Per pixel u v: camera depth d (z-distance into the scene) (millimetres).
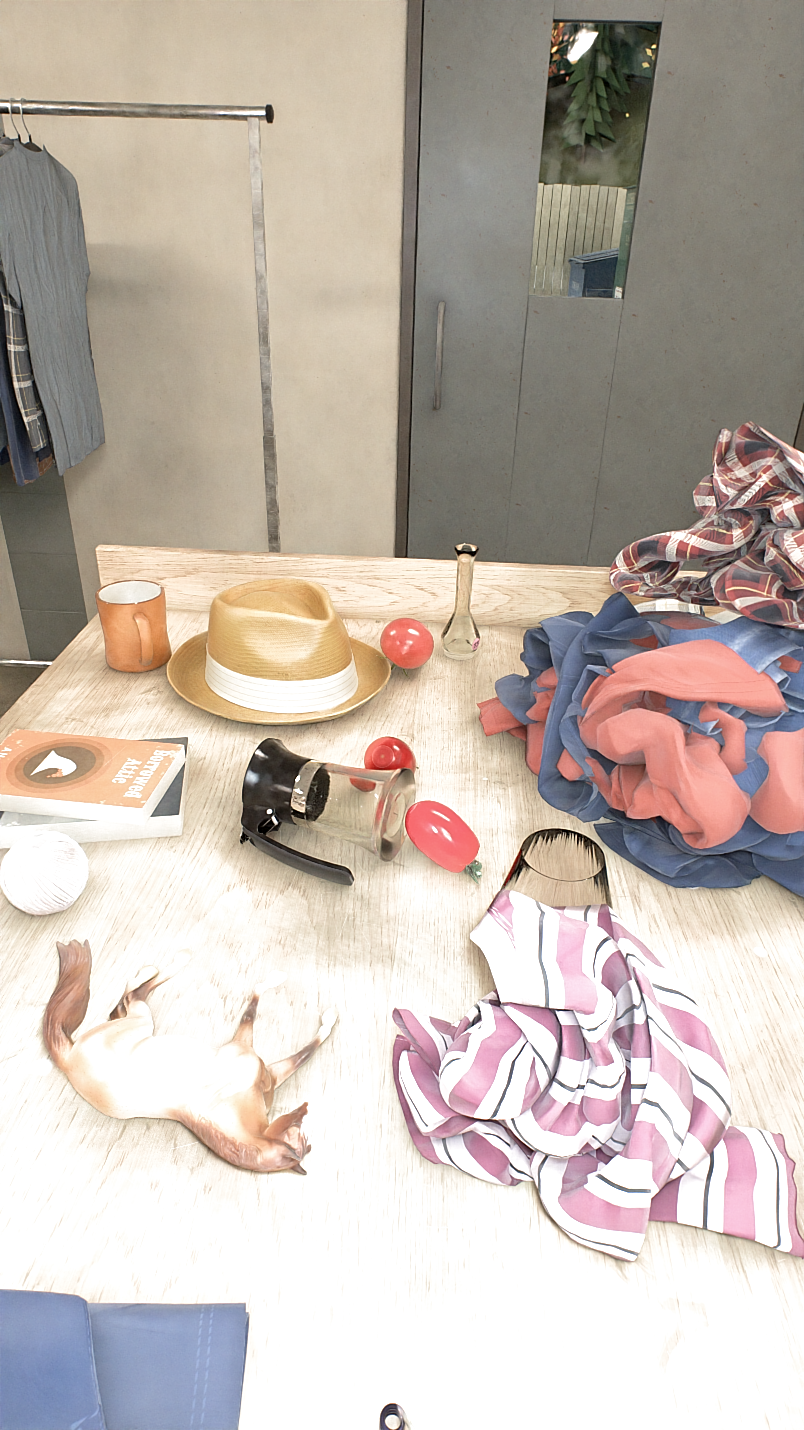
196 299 2418
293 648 988
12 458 2059
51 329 2083
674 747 694
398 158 2225
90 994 643
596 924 582
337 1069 592
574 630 898
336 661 1011
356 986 657
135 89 2183
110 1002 637
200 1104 519
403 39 2103
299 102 2178
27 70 2176
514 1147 536
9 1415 396
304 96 2171
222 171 2261
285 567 1229
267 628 986
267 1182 522
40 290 2019
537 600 1233
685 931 718
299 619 981
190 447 2624
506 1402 427
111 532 2774
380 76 2142
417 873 772
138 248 2362
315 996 647
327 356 2473
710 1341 453
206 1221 500
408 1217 506
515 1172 524
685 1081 482
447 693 1069
